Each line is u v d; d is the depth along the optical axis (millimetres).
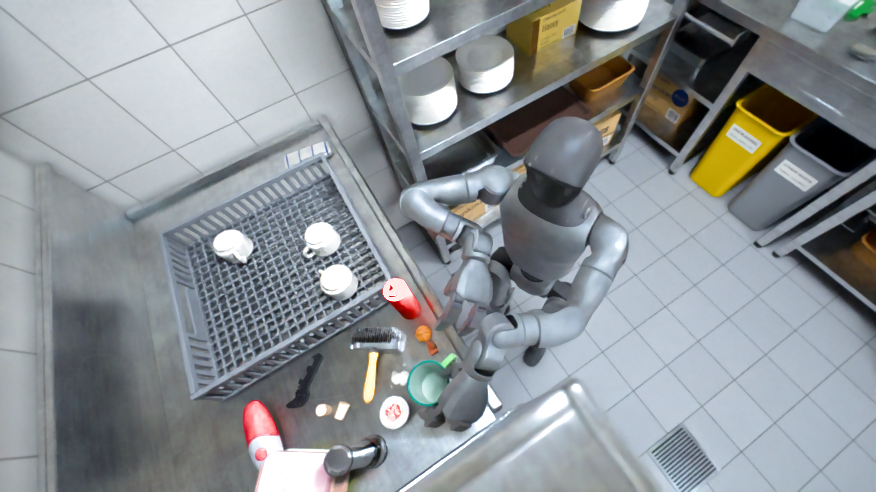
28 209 829
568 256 741
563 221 695
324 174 1108
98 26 783
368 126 1381
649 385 1561
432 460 753
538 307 1761
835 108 1227
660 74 1909
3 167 829
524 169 1665
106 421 707
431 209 723
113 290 903
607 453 214
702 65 1700
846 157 1679
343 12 964
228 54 953
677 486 1388
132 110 932
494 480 211
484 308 708
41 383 644
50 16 734
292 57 1045
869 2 1257
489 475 213
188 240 1066
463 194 743
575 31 1325
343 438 786
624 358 1620
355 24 934
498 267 1116
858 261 1576
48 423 611
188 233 1012
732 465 1407
